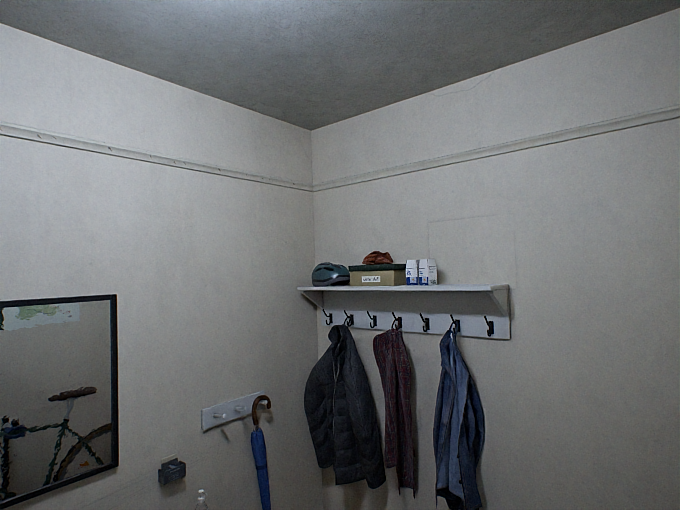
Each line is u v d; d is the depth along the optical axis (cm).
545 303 176.0
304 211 253.3
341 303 242.9
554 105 174.2
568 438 170.6
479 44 167.5
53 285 152.5
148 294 178.5
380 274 206.5
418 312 211.3
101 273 164.9
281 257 237.3
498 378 188.1
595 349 164.7
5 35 145.8
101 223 165.7
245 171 218.2
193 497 190.2
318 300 248.7
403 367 208.7
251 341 218.5
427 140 210.6
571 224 170.0
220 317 204.9
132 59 170.2
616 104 160.8
